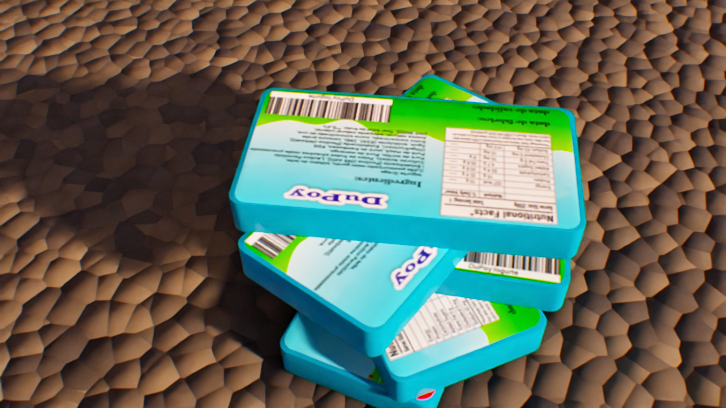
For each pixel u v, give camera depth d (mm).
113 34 552
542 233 306
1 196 441
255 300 391
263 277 321
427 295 320
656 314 385
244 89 509
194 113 492
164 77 518
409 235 316
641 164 460
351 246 320
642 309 388
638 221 429
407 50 539
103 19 565
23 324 381
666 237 421
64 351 370
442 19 566
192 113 492
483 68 525
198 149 469
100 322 382
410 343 329
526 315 339
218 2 581
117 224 426
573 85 513
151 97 503
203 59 532
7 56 534
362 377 337
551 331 378
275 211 314
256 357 368
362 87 511
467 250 319
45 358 367
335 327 306
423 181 322
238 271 404
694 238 420
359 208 311
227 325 380
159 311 386
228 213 432
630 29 558
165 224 426
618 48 541
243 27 559
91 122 486
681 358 368
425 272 311
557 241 308
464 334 332
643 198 441
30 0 583
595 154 466
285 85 512
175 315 385
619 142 474
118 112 493
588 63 529
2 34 552
